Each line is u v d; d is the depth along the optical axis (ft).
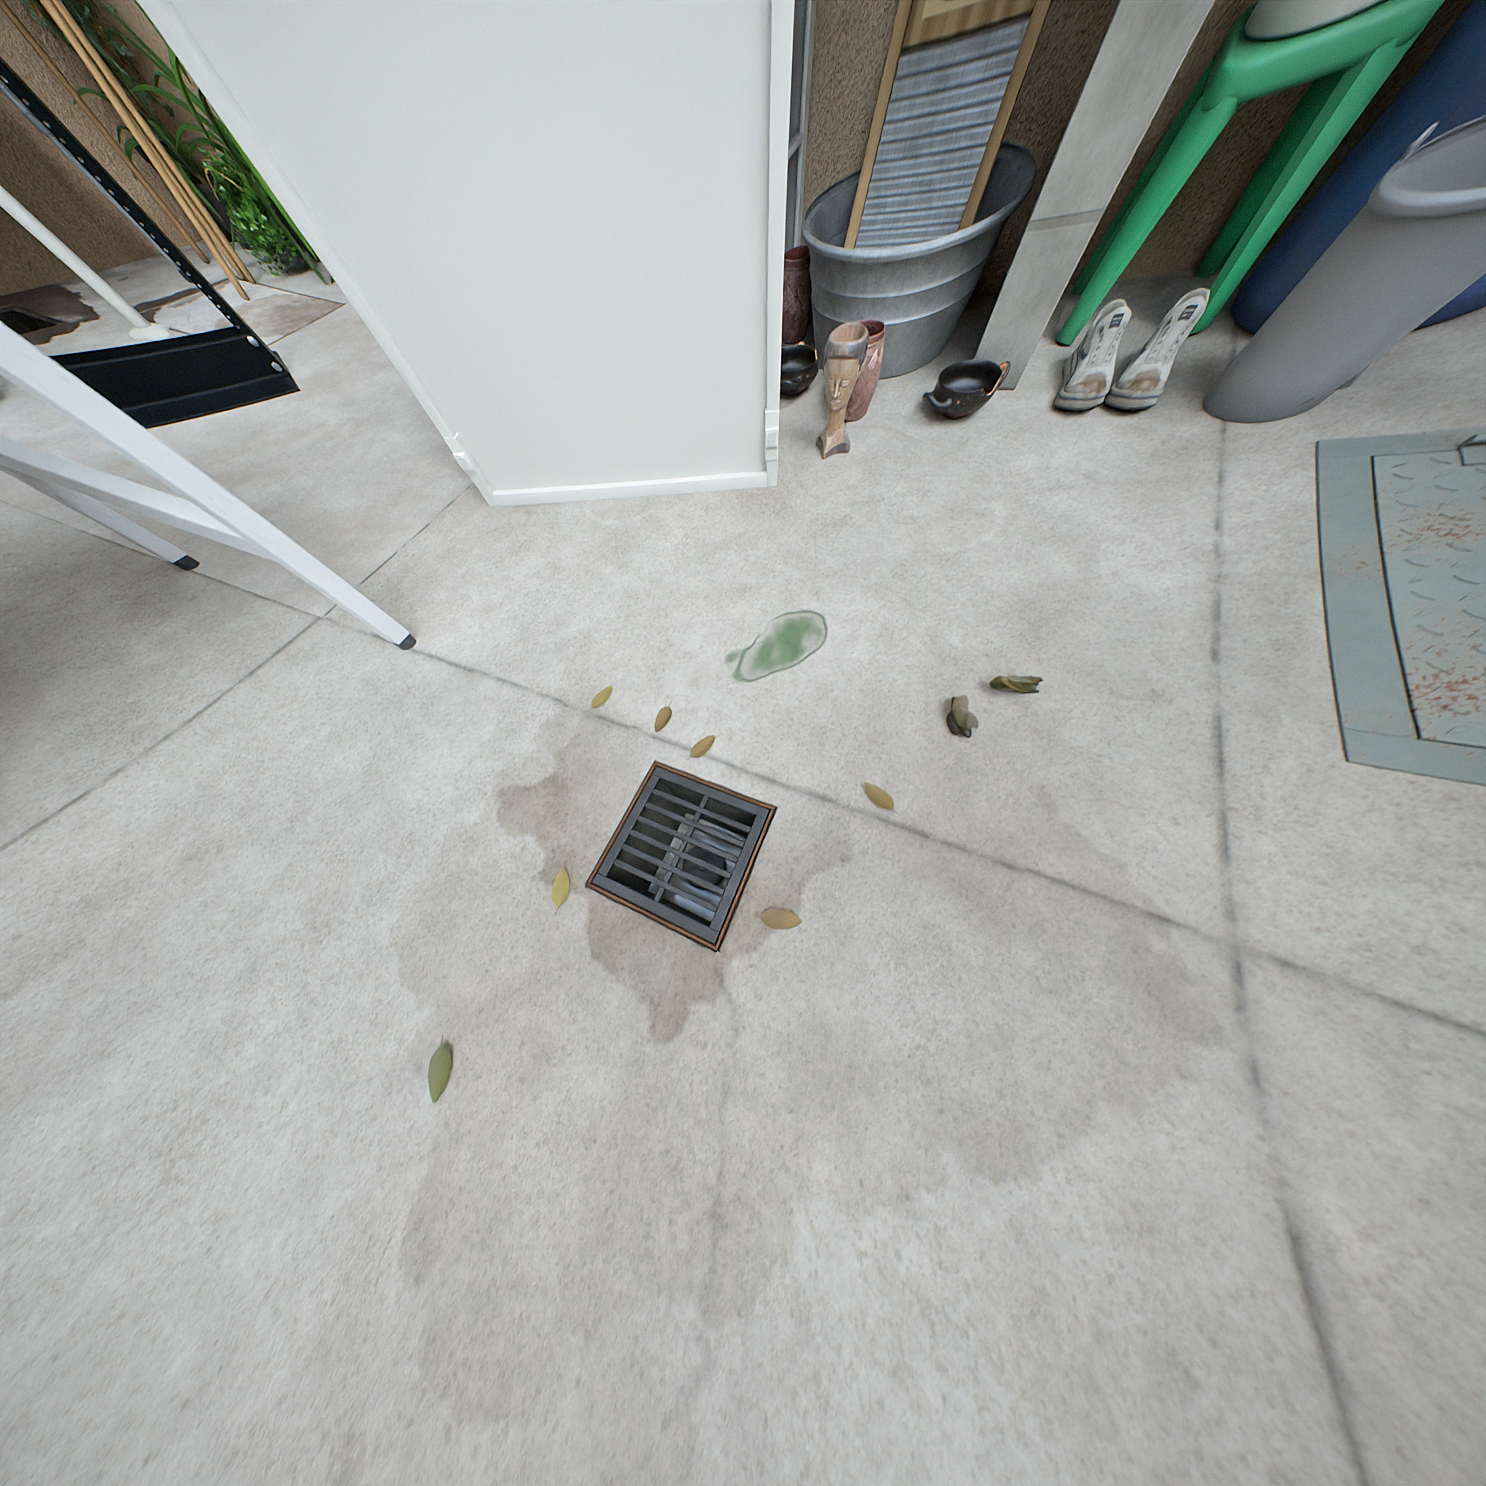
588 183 1.860
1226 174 3.038
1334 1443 1.058
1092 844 1.591
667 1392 1.137
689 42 1.630
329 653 2.558
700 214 1.898
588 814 1.883
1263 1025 1.326
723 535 2.681
